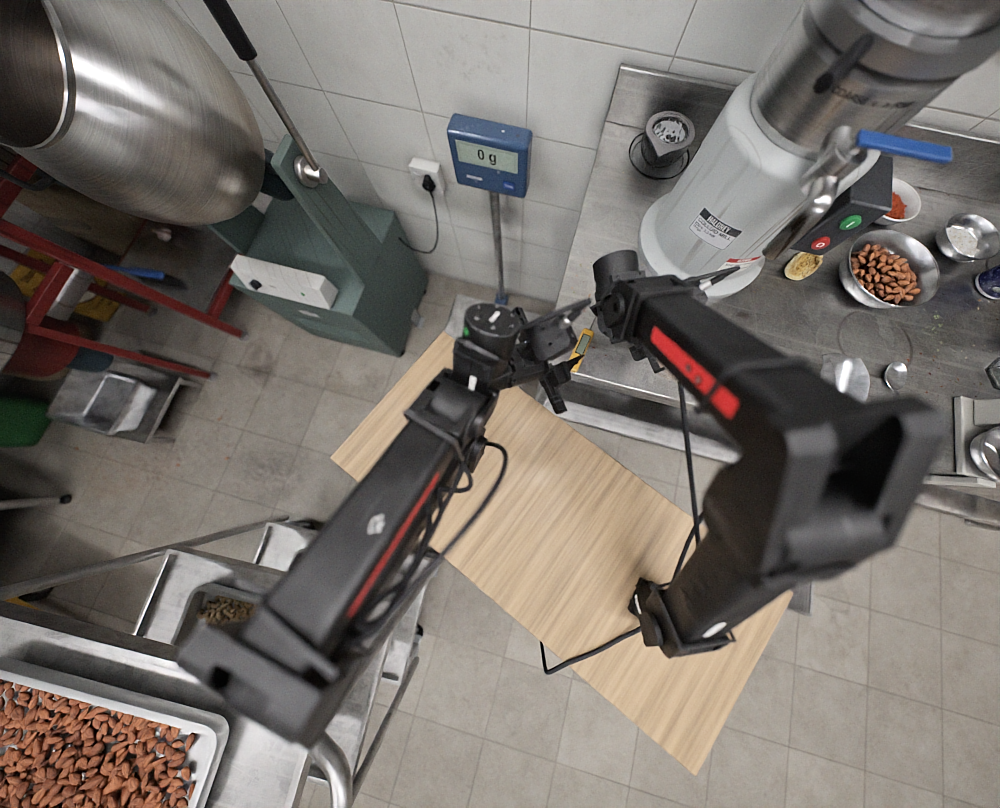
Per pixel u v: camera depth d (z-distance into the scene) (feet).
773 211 1.394
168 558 2.617
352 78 2.536
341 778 1.255
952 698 3.975
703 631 0.960
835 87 1.021
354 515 0.742
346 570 0.674
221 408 4.774
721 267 1.783
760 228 1.490
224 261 4.571
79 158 1.605
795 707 3.956
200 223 2.198
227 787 1.517
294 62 2.536
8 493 4.512
